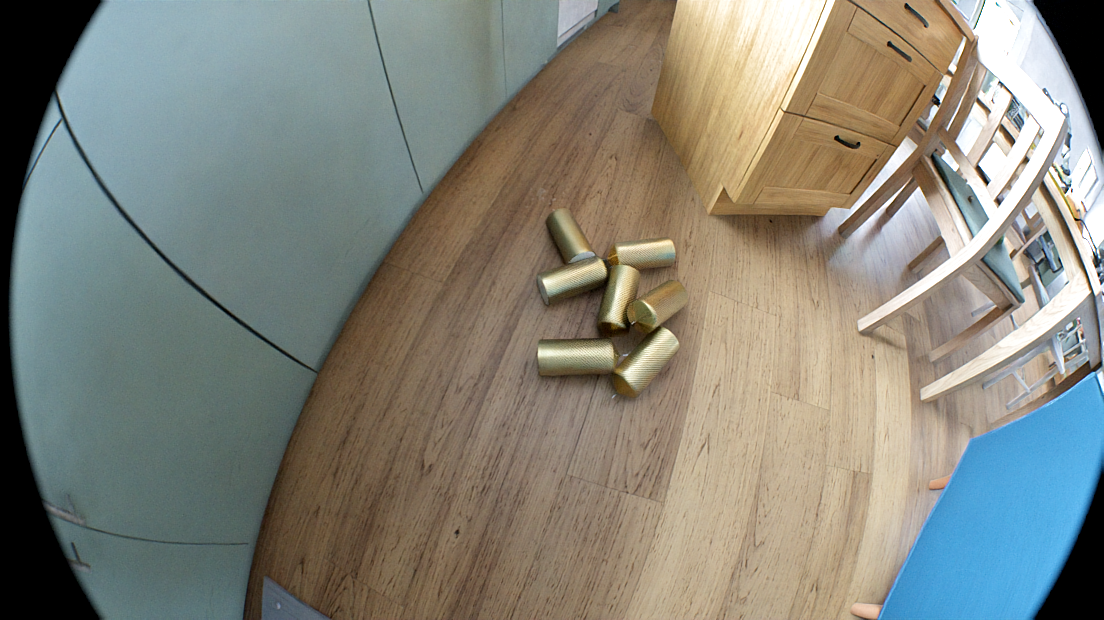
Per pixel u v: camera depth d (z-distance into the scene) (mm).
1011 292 351
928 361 723
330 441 571
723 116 717
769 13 440
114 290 129
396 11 393
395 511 528
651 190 915
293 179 375
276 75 264
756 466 598
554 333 709
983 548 156
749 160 667
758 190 727
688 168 949
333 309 558
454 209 847
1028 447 183
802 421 642
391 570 473
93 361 98
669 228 855
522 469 586
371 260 632
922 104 431
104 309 116
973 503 265
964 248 403
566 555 518
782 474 589
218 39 152
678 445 618
